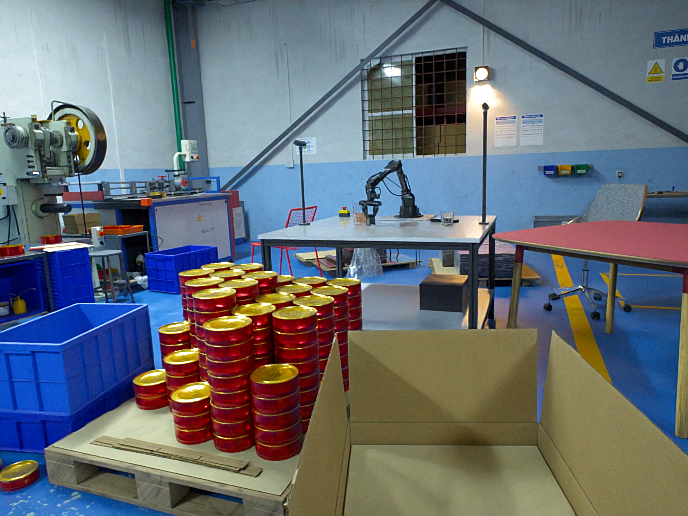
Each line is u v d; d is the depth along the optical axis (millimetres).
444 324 2791
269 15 7736
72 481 1773
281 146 8058
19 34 5638
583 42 6331
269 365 1772
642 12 6060
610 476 954
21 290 3834
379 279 5097
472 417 1377
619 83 6273
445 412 1382
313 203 8038
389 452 1361
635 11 6083
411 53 7119
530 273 4710
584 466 1068
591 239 2414
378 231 2825
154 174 7738
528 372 1355
